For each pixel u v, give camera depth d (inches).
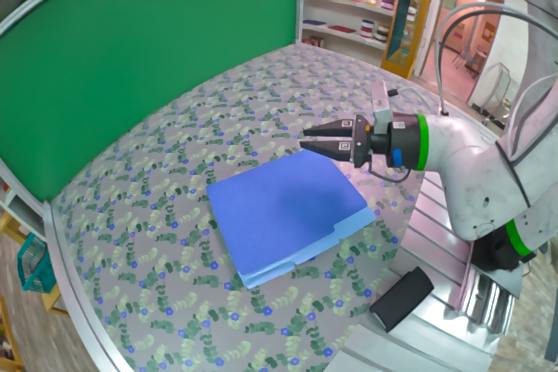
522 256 9.61
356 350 10.96
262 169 19.56
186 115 26.16
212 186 18.43
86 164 21.46
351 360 10.53
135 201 18.10
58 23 8.99
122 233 15.98
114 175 20.11
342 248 15.67
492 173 6.66
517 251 9.84
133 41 18.76
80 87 16.11
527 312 25.22
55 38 9.81
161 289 13.39
